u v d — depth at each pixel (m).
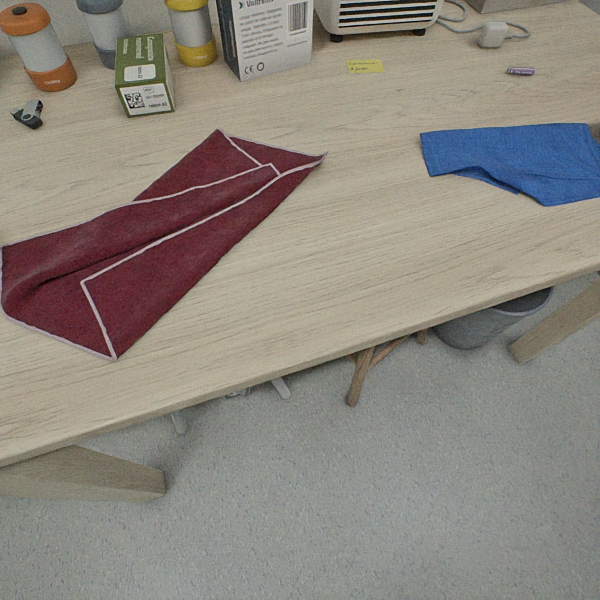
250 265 0.416
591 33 0.704
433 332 1.200
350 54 0.645
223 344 0.367
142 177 0.482
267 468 0.988
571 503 0.957
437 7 0.636
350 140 0.527
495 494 0.965
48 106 0.556
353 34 0.680
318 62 0.630
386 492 0.964
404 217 0.456
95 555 0.882
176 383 0.347
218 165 0.490
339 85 0.596
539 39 0.686
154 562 0.878
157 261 0.411
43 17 0.507
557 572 0.881
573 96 0.595
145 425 1.037
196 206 0.444
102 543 0.895
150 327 0.371
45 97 0.567
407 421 1.057
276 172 0.478
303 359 0.361
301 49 0.601
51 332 0.367
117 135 0.524
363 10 0.614
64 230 0.433
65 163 0.493
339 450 1.014
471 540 0.913
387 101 0.577
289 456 1.004
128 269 0.405
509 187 0.484
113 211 0.437
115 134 0.525
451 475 0.987
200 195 0.456
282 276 0.409
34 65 0.538
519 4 0.740
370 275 0.412
